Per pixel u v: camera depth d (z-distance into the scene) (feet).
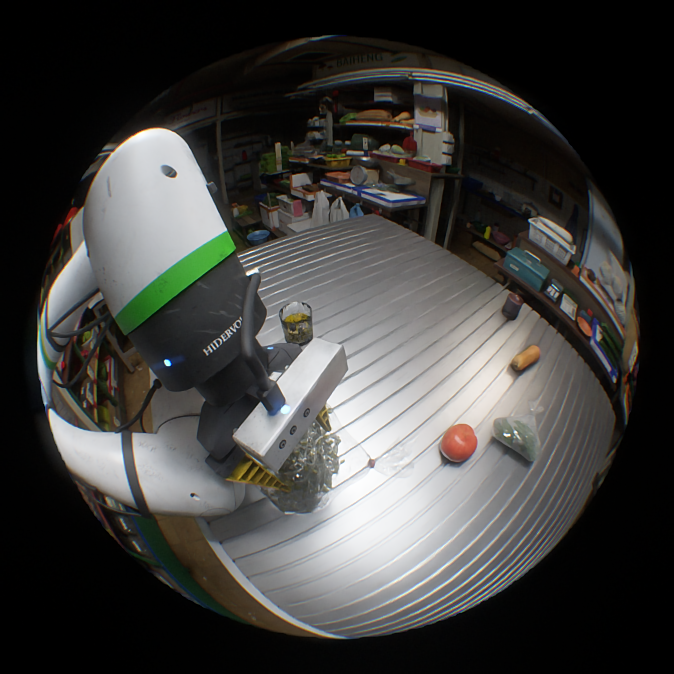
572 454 1.361
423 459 1.649
